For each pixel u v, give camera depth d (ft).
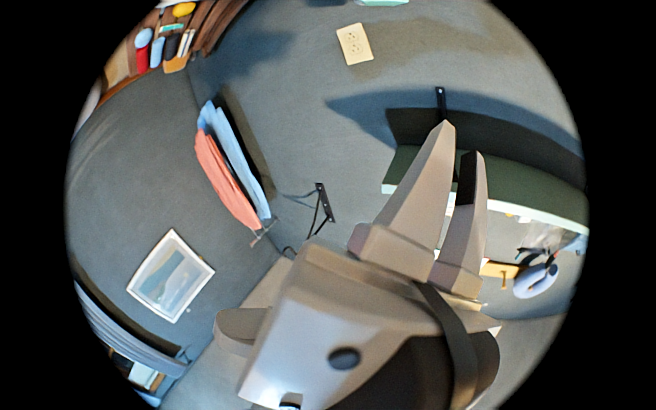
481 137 0.675
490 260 1.141
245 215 2.691
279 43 0.906
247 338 0.178
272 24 0.722
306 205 2.556
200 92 2.005
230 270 4.024
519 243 0.739
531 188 0.309
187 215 2.839
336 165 1.698
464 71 0.448
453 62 0.454
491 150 0.664
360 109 1.137
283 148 1.955
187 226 2.855
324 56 0.902
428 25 0.329
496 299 1.293
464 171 0.185
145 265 1.697
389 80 0.839
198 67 1.485
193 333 2.555
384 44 0.630
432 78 0.646
